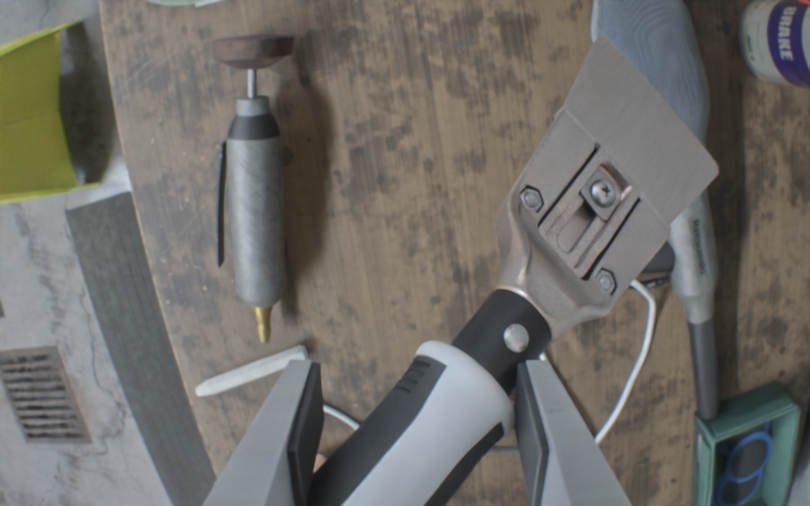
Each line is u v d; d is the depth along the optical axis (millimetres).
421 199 450
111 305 1443
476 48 415
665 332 477
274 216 422
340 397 502
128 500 1663
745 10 389
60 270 1432
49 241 1408
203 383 496
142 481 1632
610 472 97
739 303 467
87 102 1296
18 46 979
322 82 426
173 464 1589
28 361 1524
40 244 1411
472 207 450
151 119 436
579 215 185
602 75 205
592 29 373
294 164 445
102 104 1298
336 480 121
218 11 411
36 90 1096
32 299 1462
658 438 509
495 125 432
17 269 1437
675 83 340
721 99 417
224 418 514
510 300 144
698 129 360
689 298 425
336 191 450
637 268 176
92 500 1678
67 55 1260
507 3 405
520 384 134
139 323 1455
